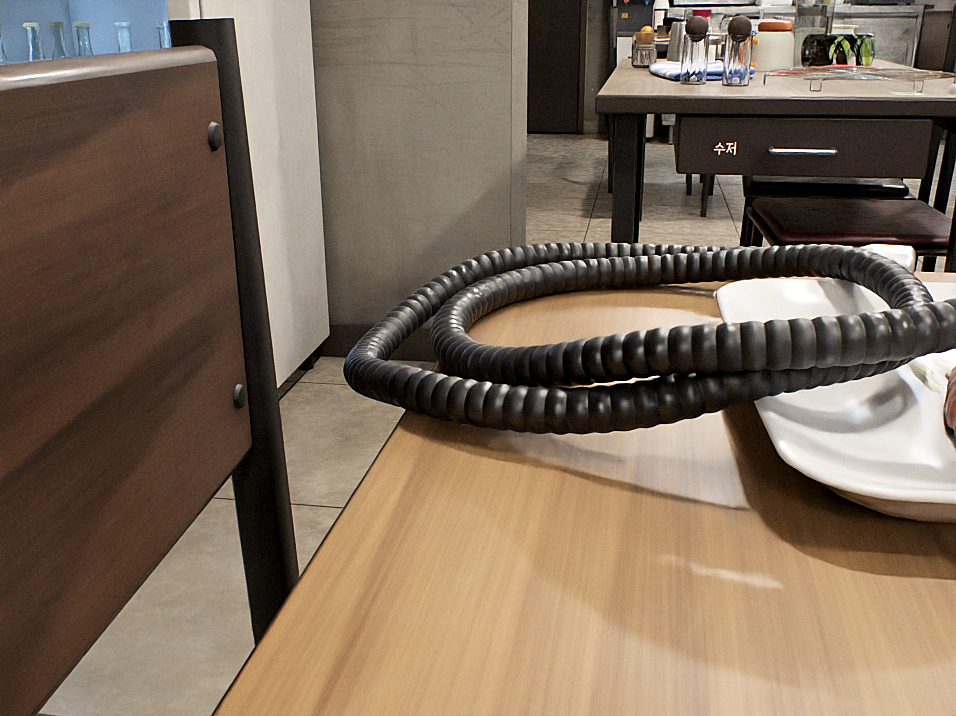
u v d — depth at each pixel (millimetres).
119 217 325
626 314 484
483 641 236
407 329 488
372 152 2373
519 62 2376
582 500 302
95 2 2283
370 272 2478
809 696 216
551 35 6780
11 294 267
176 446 376
